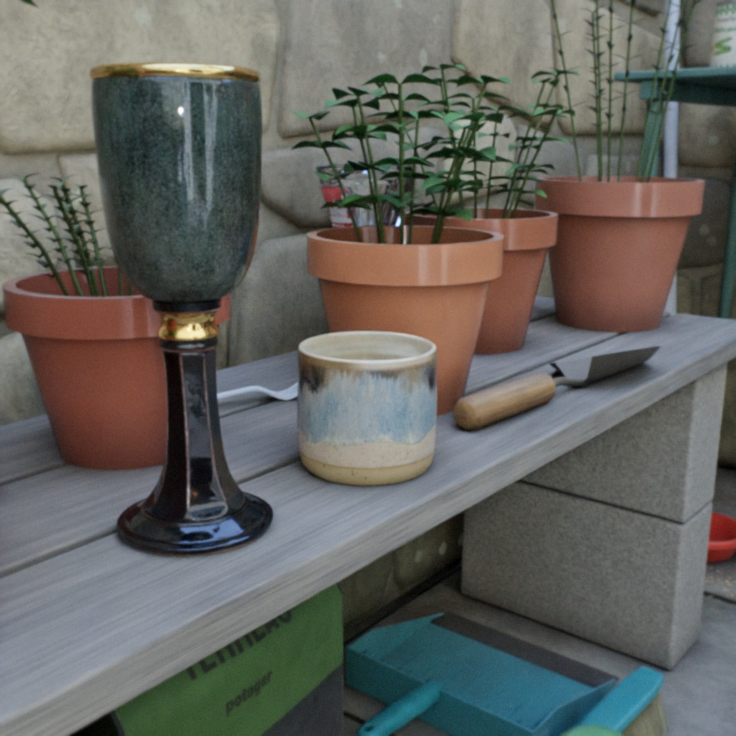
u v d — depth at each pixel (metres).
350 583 1.153
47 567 0.468
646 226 0.994
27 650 0.392
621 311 1.035
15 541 0.497
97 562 0.473
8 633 0.406
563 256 1.048
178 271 0.449
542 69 1.326
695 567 1.103
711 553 1.362
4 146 0.709
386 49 1.045
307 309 1.005
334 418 0.566
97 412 0.585
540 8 1.291
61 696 0.366
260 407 0.746
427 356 0.574
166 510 0.495
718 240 1.702
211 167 0.436
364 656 1.035
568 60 1.383
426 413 0.581
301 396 0.587
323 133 0.996
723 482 1.701
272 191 0.937
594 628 1.146
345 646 1.144
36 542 0.496
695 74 1.188
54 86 0.729
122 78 0.424
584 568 1.138
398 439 0.569
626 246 1.003
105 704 0.385
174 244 0.442
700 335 1.031
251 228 0.466
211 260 0.452
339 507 0.545
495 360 0.909
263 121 0.912
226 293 0.476
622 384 0.823
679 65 1.698
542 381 0.744
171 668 0.412
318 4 0.947
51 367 0.581
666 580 1.072
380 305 0.682
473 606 1.243
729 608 1.244
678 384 0.890
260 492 0.567
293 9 0.925
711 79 1.225
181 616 0.420
